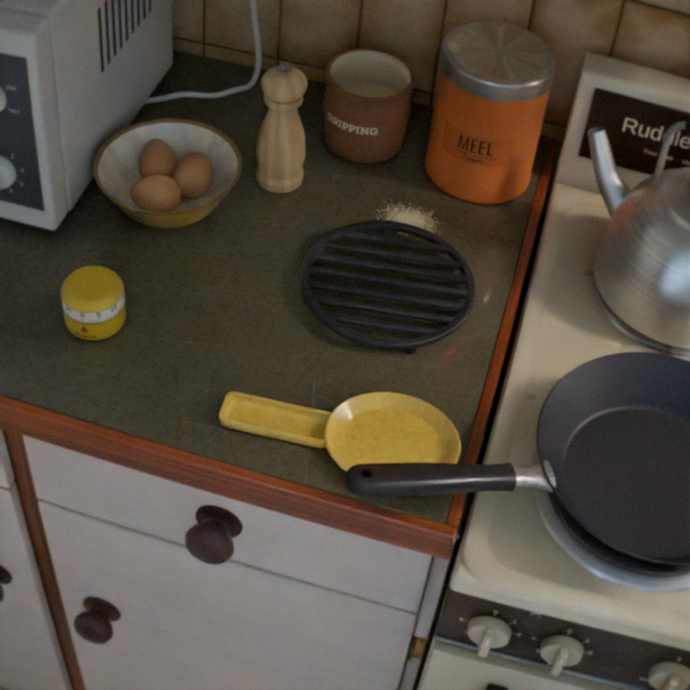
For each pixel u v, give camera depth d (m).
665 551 1.025
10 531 1.338
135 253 1.239
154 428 1.089
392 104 1.305
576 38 1.319
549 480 1.014
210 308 1.194
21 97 1.100
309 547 1.171
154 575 1.308
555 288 1.257
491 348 1.187
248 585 1.262
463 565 1.021
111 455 1.097
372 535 1.069
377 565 1.160
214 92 1.435
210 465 1.067
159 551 1.264
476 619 1.060
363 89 1.379
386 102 1.295
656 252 1.150
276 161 1.281
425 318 1.186
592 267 1.284
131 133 1.285
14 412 1.094
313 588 1.227
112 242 1.247
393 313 1.187
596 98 1.283
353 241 1.275
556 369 1.181
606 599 1.003
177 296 1.202
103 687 1.603
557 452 1.078
